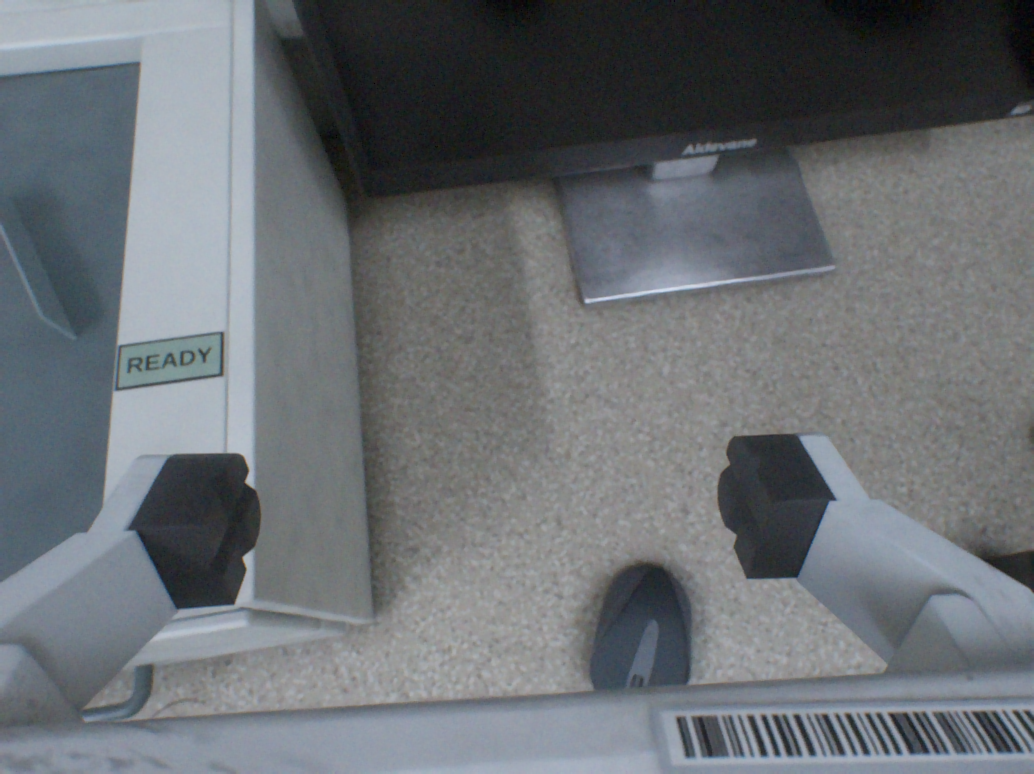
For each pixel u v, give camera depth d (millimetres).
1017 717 58
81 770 54
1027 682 62
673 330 540
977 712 59
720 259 550
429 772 54
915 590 85
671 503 485
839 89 451
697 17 379
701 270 546
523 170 476
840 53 421
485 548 472
